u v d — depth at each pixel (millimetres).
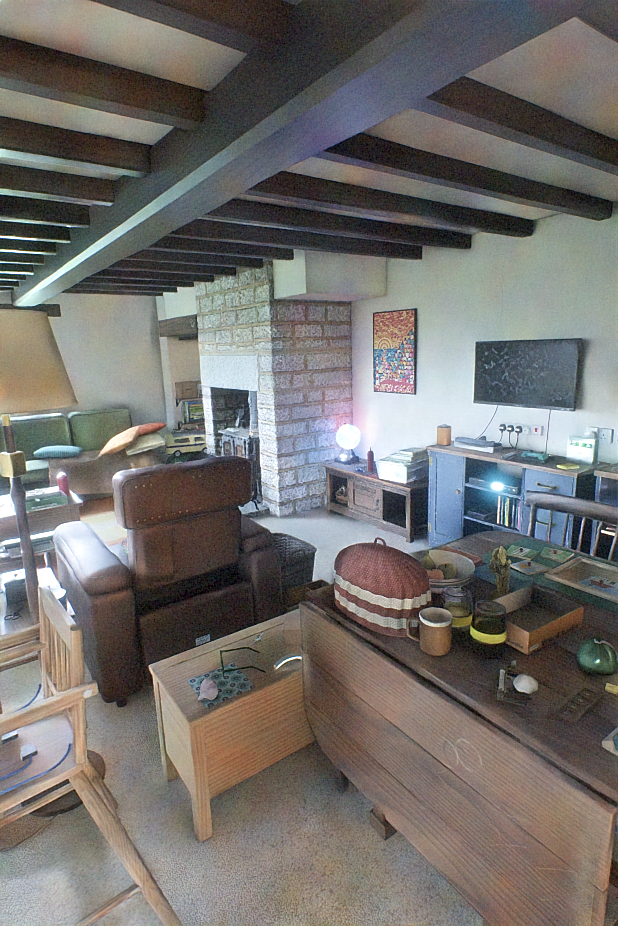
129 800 1774
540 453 3165
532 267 3293
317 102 1131
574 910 965
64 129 1714
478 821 1133
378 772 1415
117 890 1478
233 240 3108
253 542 2515
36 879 1516
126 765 1925
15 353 1413
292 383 4514
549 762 1074
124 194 2142
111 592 2130
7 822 1478
